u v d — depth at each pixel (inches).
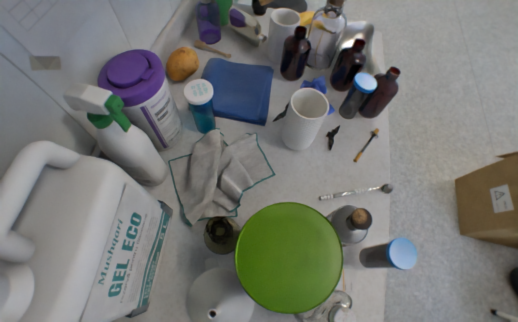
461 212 53.46
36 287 7.51
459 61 76.26
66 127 13.93
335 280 10.57
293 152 20.28
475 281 48.30
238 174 18.66
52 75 12.08
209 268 16.50
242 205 18.44
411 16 85.63
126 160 14.24
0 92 9.85
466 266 49.52
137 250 12.23
